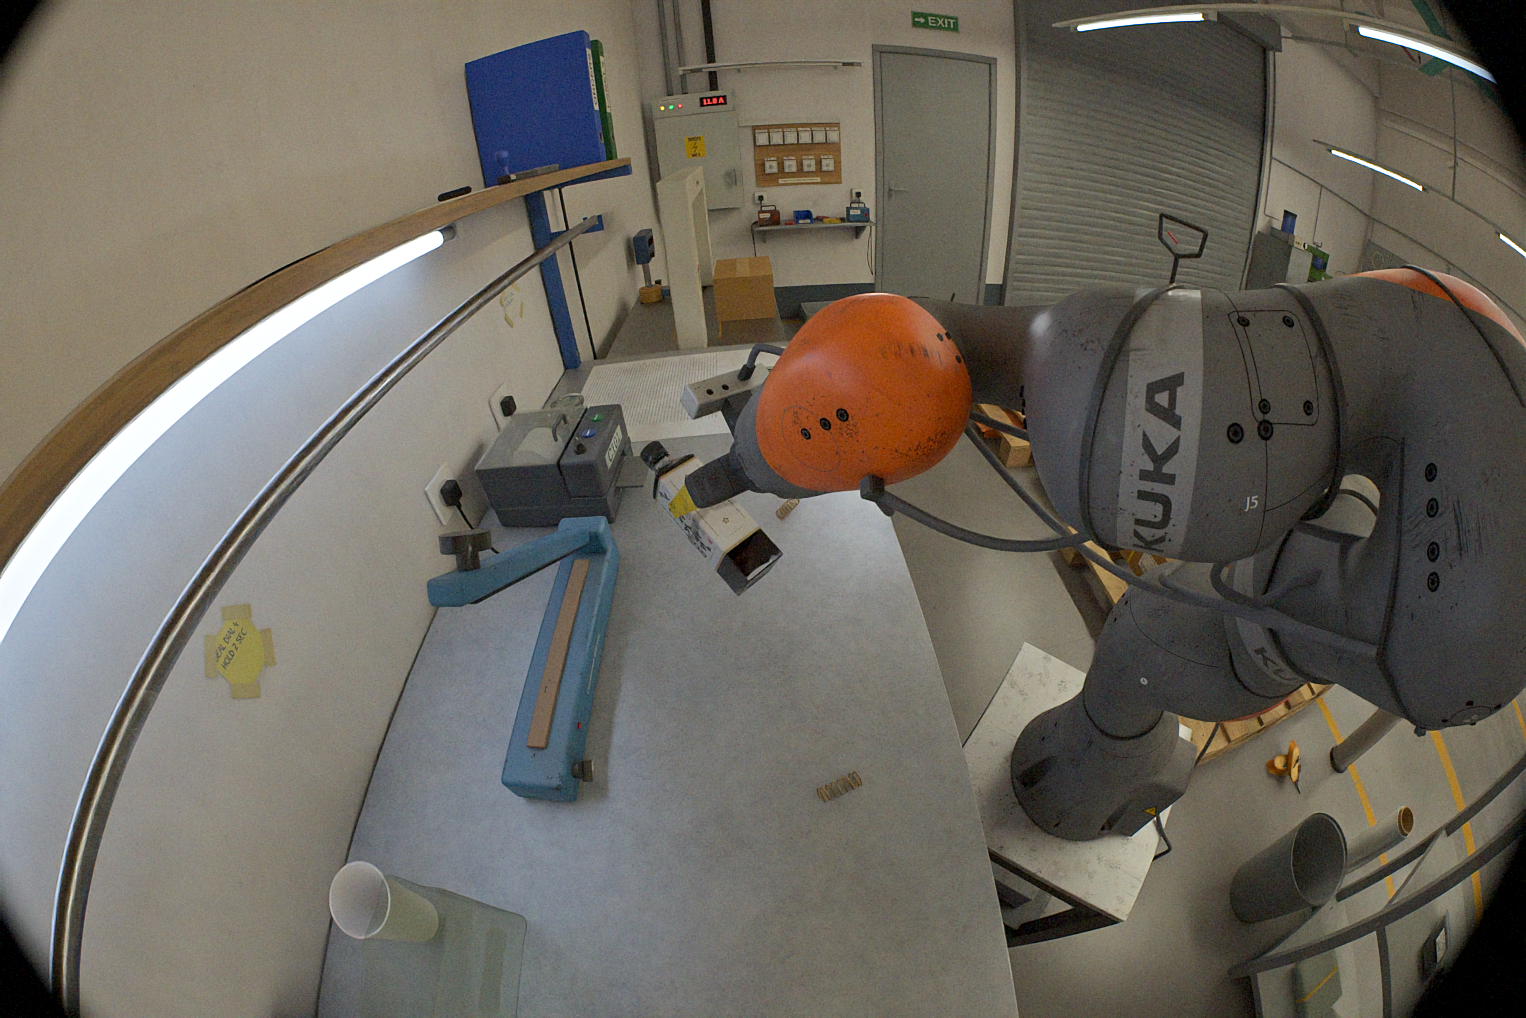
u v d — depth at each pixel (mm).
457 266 894
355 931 293
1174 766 468
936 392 259
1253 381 131
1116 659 440
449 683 663
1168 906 728
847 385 271
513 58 790
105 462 184
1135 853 493
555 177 662
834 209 3403
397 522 709
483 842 477
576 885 443
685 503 532
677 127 2853
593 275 1854
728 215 3431
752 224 3420
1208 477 148
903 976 342
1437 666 56
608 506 891
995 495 2092
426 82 674
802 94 2871
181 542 310
